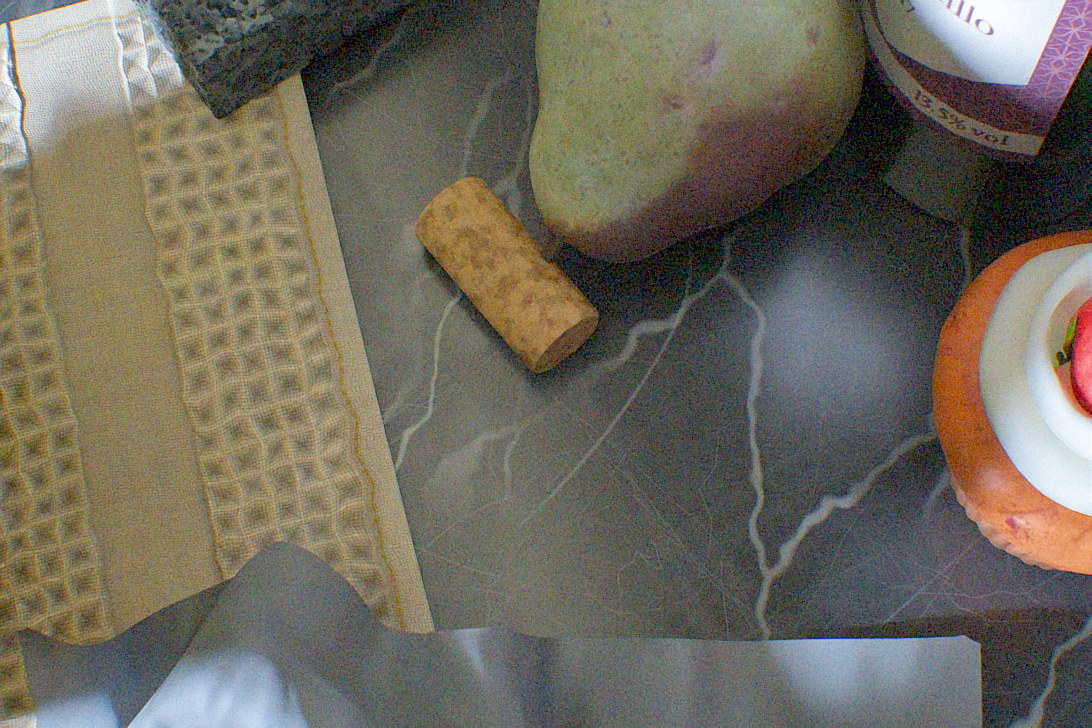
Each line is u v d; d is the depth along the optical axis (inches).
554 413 16.35
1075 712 15.29
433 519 16.06
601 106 14.96
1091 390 13.41
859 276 16.69
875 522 15.92
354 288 16.81
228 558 15.90
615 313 16.65
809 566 15.81
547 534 15.98
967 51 14.03
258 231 16.93
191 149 17.24
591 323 16.22
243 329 16.61
